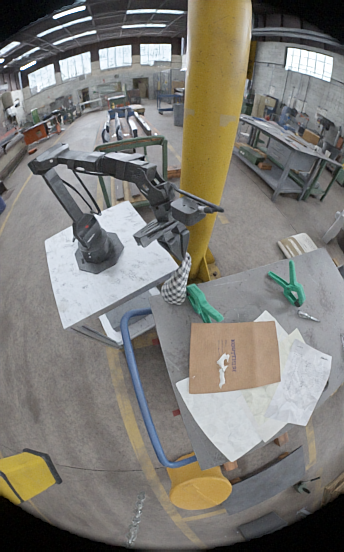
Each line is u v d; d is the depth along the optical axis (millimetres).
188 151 603
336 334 466
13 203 2212
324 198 2424
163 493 519
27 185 2500
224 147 549
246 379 417
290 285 514
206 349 464
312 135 1754
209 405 388
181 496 348
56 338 1186
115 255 670
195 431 346
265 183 2389
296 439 701
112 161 293
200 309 478
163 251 693
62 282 615
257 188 2280
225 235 1755
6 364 981
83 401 949
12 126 2642
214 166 619
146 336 1243
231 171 2501
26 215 1987
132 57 6903
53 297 1371
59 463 568
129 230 750
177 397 404
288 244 1599
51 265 654
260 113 2445
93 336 717
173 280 455
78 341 1193
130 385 1050
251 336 481
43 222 1879
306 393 369
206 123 466
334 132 2618
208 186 706
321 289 571
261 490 387
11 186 2617
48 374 1020
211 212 241
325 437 606
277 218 1948
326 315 511
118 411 938
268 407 366
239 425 347
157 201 309
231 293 568
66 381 1015
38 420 776
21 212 2040
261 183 2375
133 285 617
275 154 1734
